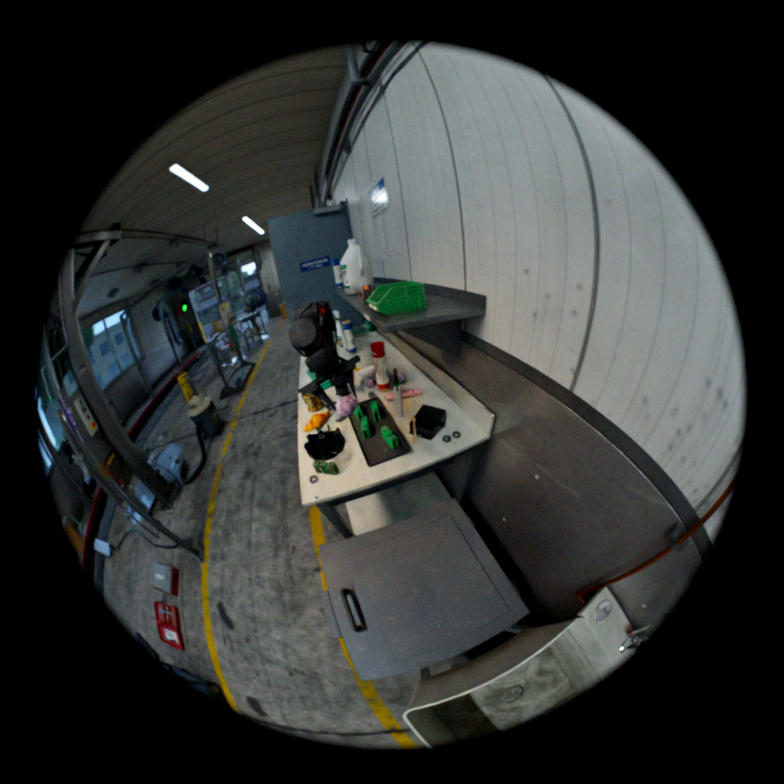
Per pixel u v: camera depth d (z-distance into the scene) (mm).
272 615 730
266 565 1037
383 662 283
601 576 238
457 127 257
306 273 1773
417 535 650
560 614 342
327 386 1096
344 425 846
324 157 1746
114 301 2257
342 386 976
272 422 2377
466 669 237
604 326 249
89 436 469
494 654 265
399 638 353
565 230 237
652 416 179
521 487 596
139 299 2602
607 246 175
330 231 1632
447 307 589
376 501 1235
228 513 1365
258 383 3305
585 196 153
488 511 839
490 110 142
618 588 162
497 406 643
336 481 631
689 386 95
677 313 94
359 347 1500
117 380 2825
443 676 238
